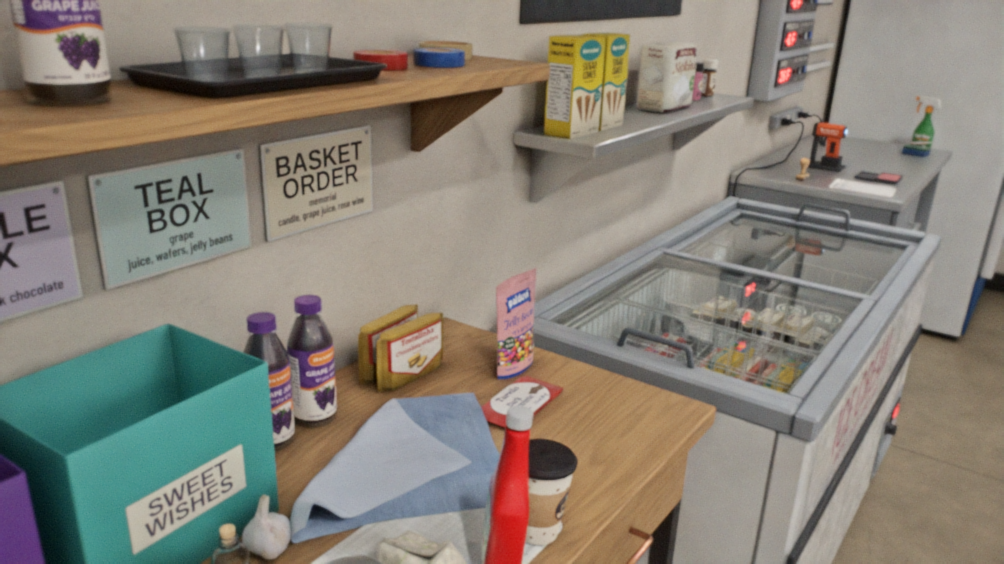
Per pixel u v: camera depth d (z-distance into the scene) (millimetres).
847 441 1844
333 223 1343
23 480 741
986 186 3531
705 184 2753
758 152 3154
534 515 966
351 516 1025
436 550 905
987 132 3471
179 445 877
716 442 1556
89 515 802
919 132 3431
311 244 1314
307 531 1002
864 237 2564
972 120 3491
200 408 889
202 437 901
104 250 1017
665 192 2481
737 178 2905
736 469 1548
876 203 2672
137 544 859
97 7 796
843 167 3038
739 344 2111
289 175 1235
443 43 1381
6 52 875
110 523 825
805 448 1453
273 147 1197
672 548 1429
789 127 3424
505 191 1747
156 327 1040
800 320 2084
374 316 1487
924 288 2482
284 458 1150
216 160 1121
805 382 1564
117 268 1038
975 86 3449
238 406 936
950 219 3650
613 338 2143
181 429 874
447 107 1380
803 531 1603
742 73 2790
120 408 1020
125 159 1016
